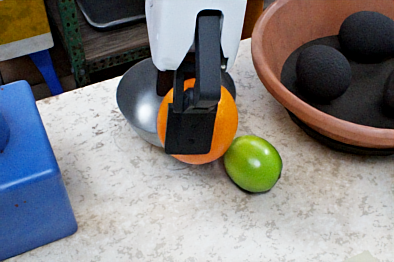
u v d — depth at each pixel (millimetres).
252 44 490
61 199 391
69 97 540
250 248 422
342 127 419
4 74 1807
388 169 476
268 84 455
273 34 526
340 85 473
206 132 351
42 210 390
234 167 436
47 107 530
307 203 451
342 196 456
